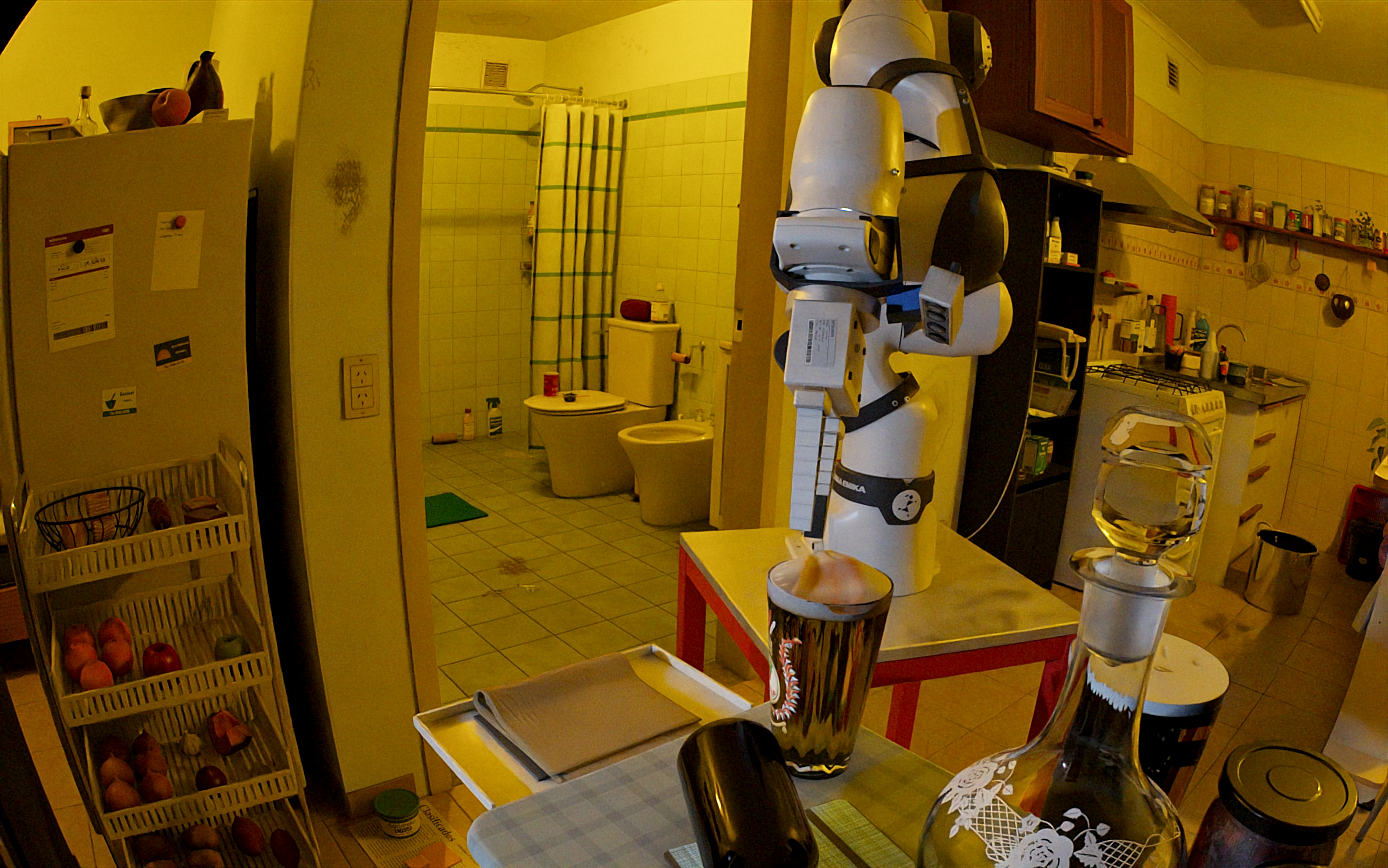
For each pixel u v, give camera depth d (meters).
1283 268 3.830
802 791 0.604
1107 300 3.474
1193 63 3.720
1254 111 3.696
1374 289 3.424
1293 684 2.514
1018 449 2.816
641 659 0.828
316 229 1.365
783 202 2.088
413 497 1.648
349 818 1.722
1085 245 2.898
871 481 0.988
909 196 0.668
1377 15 2.196
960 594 1.032
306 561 1.527
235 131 1.235
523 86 4.612
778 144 2.049
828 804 0.588
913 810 0.585
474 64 4.354
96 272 1.125
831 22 0.914
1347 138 3.303
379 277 1.480
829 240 0.546
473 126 4.491
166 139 1.141
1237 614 3.101
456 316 4.801
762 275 2.176
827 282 0.595
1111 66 2.442
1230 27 3.006
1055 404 2.934
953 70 0.756
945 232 0.662
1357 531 3.482
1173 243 3.893
